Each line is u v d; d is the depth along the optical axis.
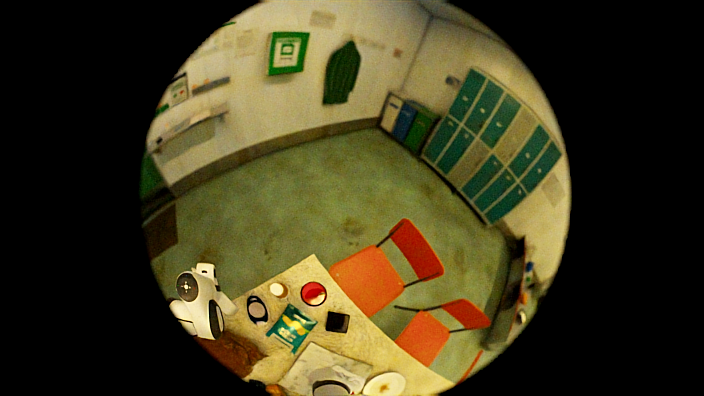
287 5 0.571
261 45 0.832
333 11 0.859
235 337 0.298
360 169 2.192
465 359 0.777
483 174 1.877
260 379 0.221
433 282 1.418
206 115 0.835
